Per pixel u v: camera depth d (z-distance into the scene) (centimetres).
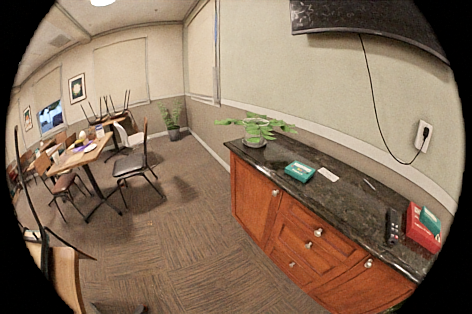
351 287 25.1
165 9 161.9
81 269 36.3
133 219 112.4
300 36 63.0
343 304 24.5
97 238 77.0
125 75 220.4
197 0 150.3
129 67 218.4
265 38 85.3
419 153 23.5
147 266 72.3
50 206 69.5
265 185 68.6
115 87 217.2
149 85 262.8
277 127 102.4
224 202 145.4
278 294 58.9
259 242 87.6
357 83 46.7
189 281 68.7
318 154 72.0
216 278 73.3
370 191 41.1
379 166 44.8
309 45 61.0
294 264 57.2
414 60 14.6
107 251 70.1
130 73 225.2
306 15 46.9
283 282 67.2
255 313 47.0
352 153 58.0
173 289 60.1
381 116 40.4
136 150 253.7
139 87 249.1
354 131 55.0
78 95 166.8
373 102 39.6
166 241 98.1
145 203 135.2
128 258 72.9
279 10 64.9
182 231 110.0
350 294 23.9
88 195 124.4
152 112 289.4
